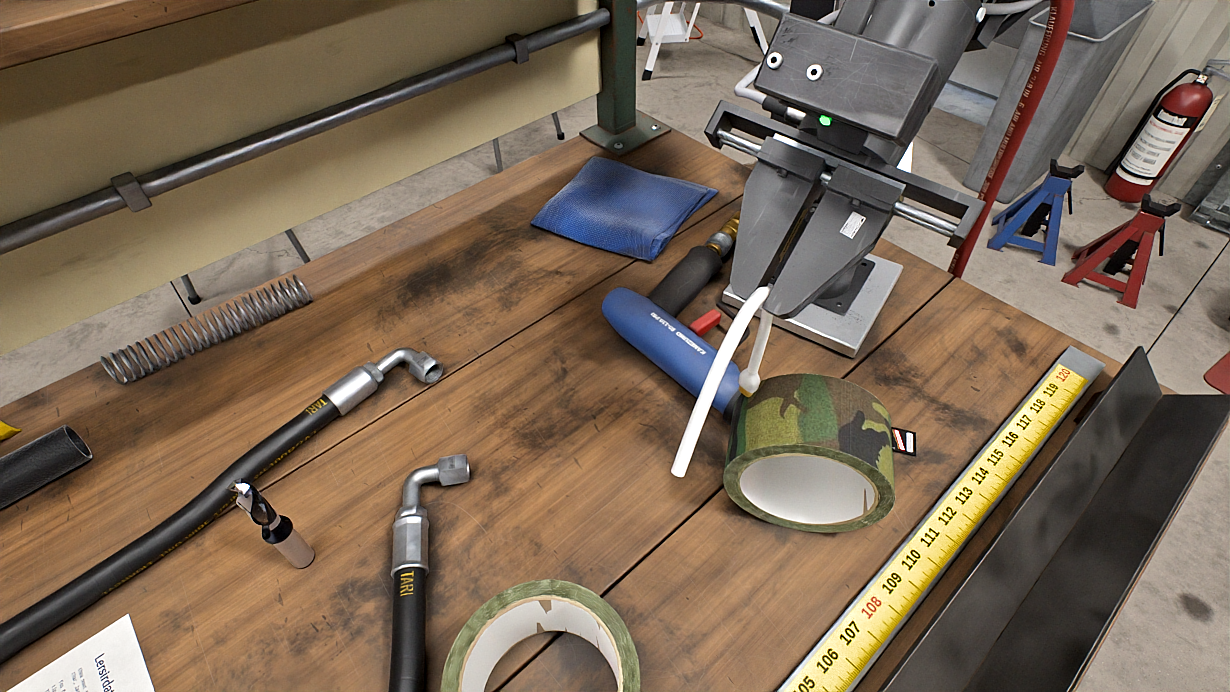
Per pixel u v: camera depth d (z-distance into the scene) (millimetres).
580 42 772
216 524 496
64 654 433
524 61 708
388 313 651
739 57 3053
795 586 453
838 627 427
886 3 320
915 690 382
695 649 426
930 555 459
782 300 339
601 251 710
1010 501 493
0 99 453
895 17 315
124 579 458
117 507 508
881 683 410
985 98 2704
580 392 576
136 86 502
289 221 649
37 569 475
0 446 551
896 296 650
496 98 735
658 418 554
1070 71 1860
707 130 362
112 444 549
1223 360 1713
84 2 337
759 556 468
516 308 651
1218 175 2094
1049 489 463
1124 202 2207
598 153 848
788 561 465
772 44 267
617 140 860
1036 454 515
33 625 428
